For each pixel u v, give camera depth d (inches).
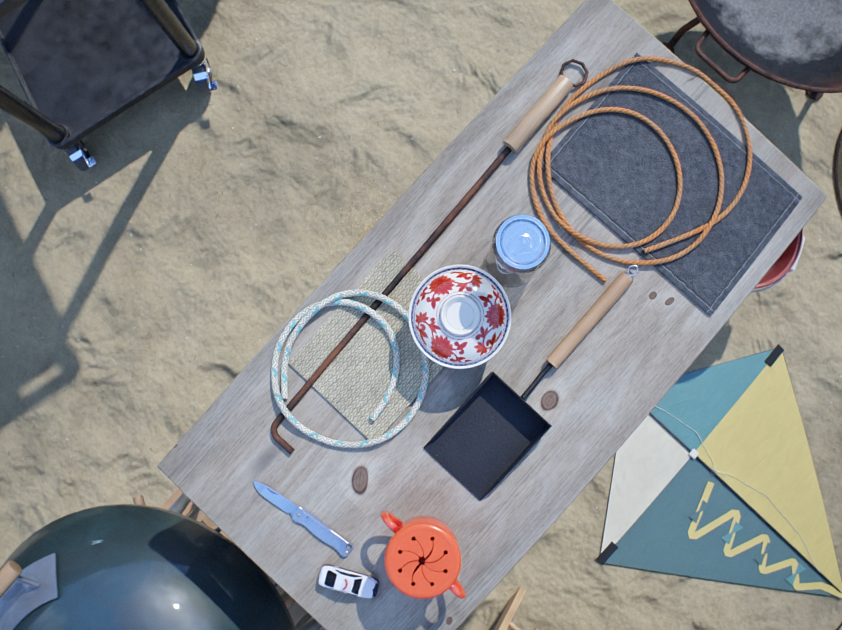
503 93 44.18
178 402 82.90
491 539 41.93
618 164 43.64
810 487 81.75
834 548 81.17
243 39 86.51
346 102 85.85
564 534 81.63
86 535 48.64
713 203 43.44
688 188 43.52
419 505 42.11
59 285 84.14
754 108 85.84
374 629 41.48
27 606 45.79
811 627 80.61
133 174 85.23
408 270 42.95
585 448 42.38
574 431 42.46
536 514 42.05
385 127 85.60
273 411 42.57
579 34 44.51
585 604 80.98
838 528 81.56
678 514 81.58
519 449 42.29
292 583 41.71
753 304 83.80
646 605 80.95
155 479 82.18
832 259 84.24
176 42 75.74
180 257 84.38
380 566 41.80
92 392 82.97
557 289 43.17
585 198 43.46
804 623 80.67
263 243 84.43
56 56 80.51
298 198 84.84
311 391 42.67
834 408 82.68
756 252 43.19
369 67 86.22
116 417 82.76
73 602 45.68
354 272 43.26
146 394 83.01
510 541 41.92
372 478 42.24
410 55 86.38
